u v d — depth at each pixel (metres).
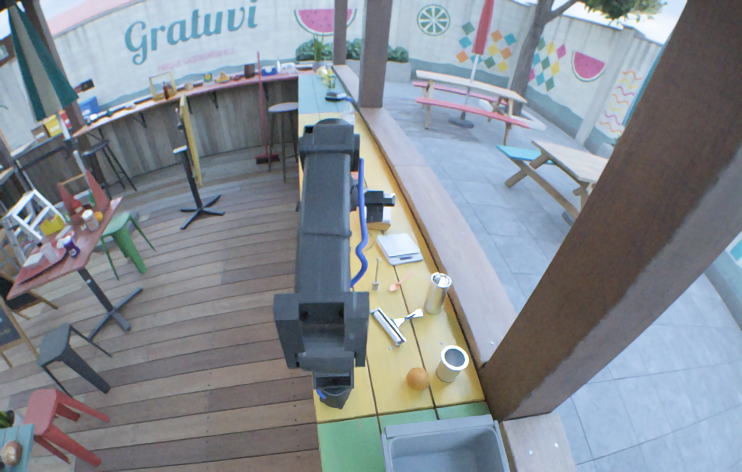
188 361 1.791
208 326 1.905
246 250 2.219
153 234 2.320
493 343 0.737
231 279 2.083
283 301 0.270
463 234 0.911
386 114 1.432
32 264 1.117
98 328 1.819
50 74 0.821
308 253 0.280
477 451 0.653
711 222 0.187
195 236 2.295
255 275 2.106
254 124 2.833
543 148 2.092
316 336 0.329
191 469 1.532
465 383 0.743
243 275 2.102
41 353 1.251
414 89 4.985
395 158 1.129
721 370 2.218
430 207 0.966
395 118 3.794
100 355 1.771
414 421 0.696
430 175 1.078
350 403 0.703
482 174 3.075
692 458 1.754
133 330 1.868
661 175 0.199
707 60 0.086
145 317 1.917
